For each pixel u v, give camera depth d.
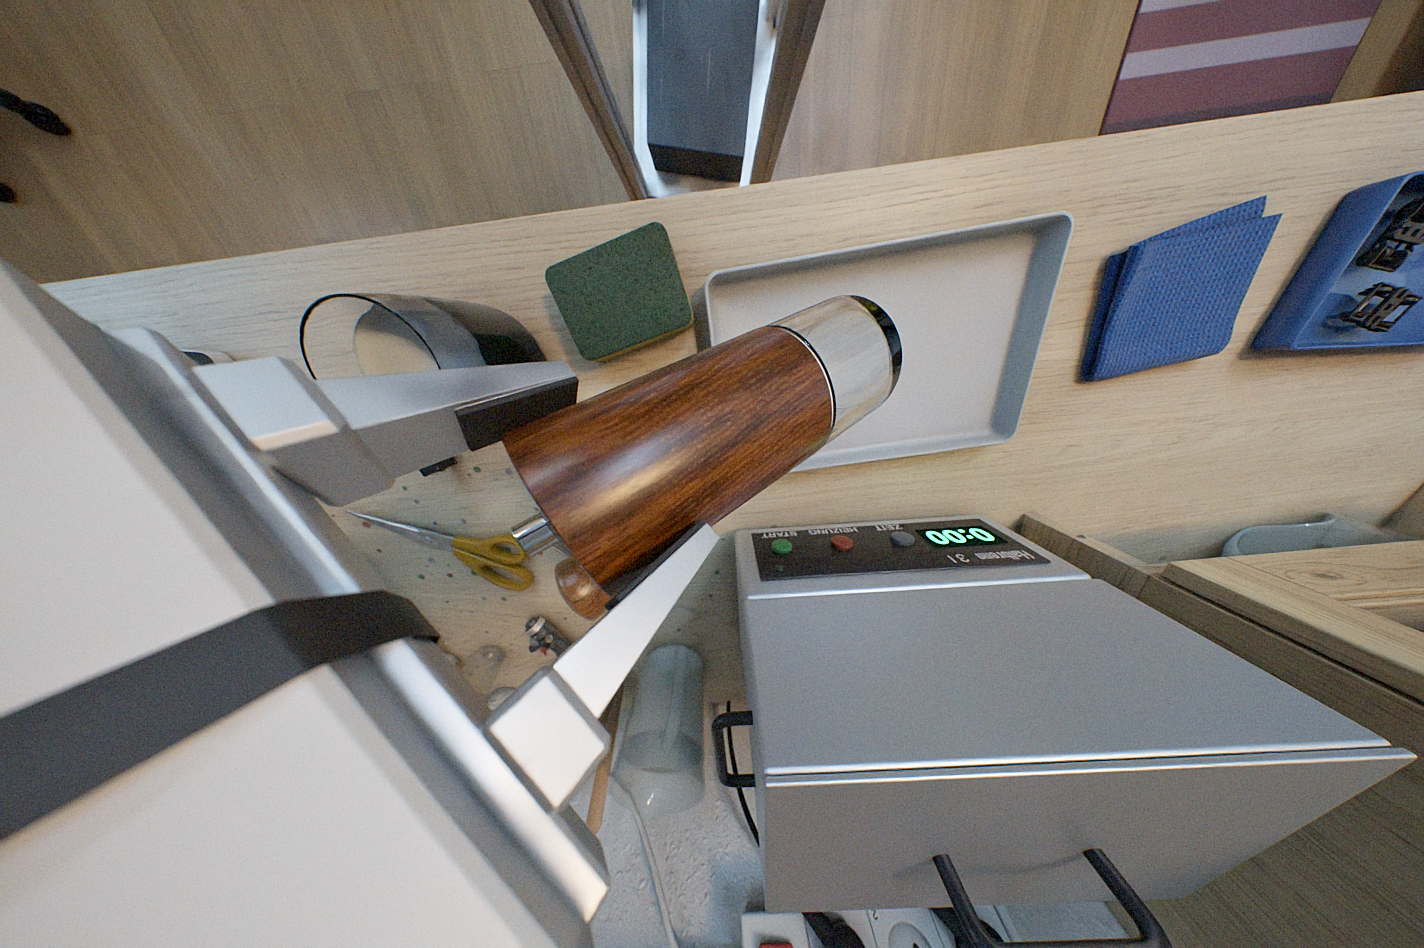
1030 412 0.284
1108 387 0.275
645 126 0.701
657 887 0.312
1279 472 0.311
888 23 0.734
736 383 0.091
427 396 0.066
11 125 0.796
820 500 0.321
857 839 0.148
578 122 0.802
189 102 0.781
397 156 0.826
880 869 0.165
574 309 0.219
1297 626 0.174
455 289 0.240
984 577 0.228
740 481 0.095
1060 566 0.233
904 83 0.776
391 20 0.727
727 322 0.249
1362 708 0.158
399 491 0.313
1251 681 0.149
